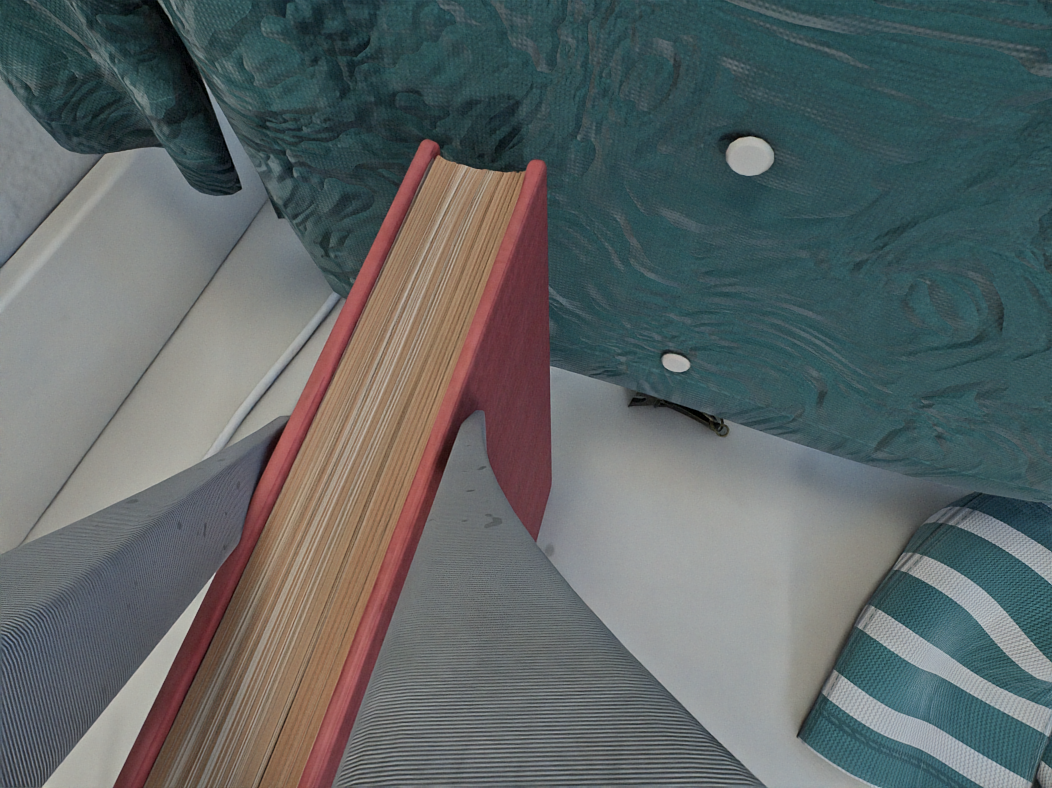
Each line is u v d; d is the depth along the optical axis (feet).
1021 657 0.847
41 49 0.646
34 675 0.209
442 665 0.177
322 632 0.337
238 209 1.321
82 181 1.030
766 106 0.431
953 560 0.887
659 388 0.796
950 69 0.362
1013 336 0.521
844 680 0.881
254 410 1.162
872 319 0.576
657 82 0.463
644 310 0.702
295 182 0.648
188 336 1.242
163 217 1.146
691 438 1.113
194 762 0.311
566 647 0.183
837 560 1.009
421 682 0.170
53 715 0.217
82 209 1.003
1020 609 0.852
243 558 0.350
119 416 1.164
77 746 0.919
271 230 1.364
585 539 1.035
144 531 0.270
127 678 0.256
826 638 0.956
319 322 1.236
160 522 0.280
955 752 0.858
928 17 0.343
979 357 0.557
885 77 0.379
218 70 0.547
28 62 0.651
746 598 0.986
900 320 0.562
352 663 0.320
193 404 1.172
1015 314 0.503
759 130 0.451
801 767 0.881
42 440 1.038
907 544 1.018
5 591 0.223
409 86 0.536
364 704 0.167
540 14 0.464
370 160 0.601
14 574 0.235
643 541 1.031
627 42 0.448
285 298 1.279
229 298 1.282
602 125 0.525
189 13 0.503
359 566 0.352
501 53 0.503
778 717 0.910
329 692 0.322
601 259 0.662
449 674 0.173
